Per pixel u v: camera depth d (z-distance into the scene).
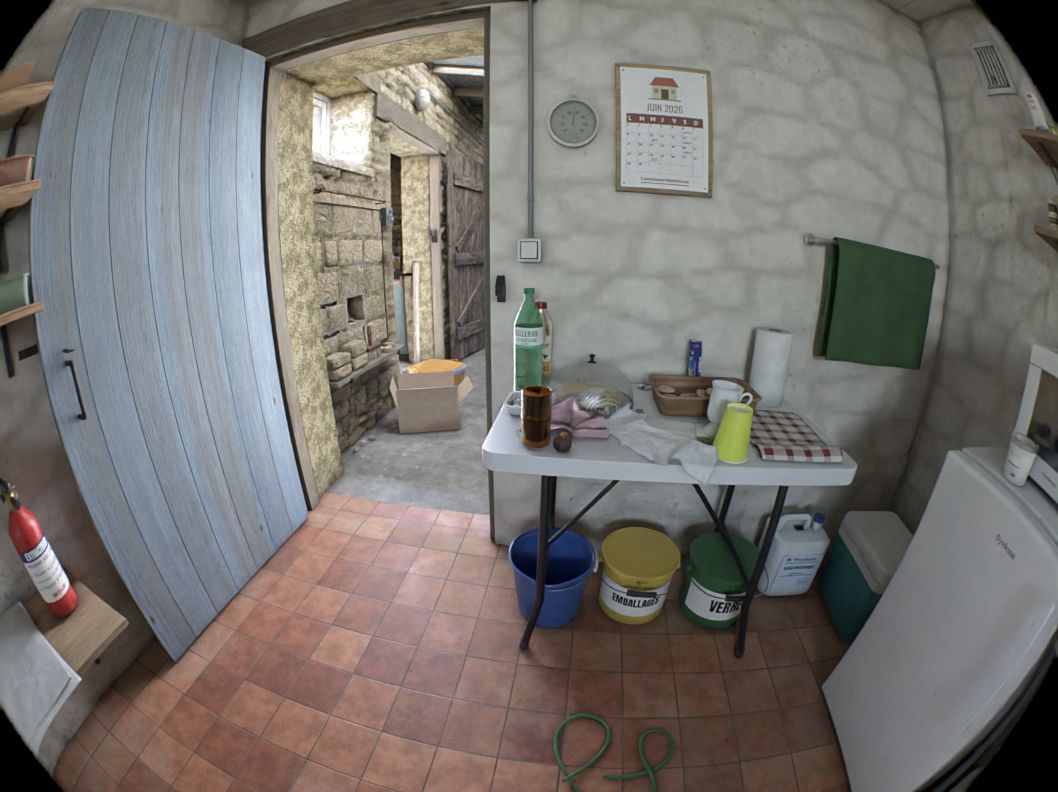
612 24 0.985
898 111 0.864
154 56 0.655
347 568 1.488
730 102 1.017
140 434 0.903
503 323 1.363
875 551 0.983
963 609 0.419
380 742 0.836
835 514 1.391
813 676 0.921
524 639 1.155
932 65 0.711
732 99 1.013
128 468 0.855
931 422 1.131
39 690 0.273
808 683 0.902
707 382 1.203
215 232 1.127
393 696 0.983
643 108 1.060
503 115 1.149
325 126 2.290
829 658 0.966
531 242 1.221
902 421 1.221
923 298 0.970
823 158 1.009
